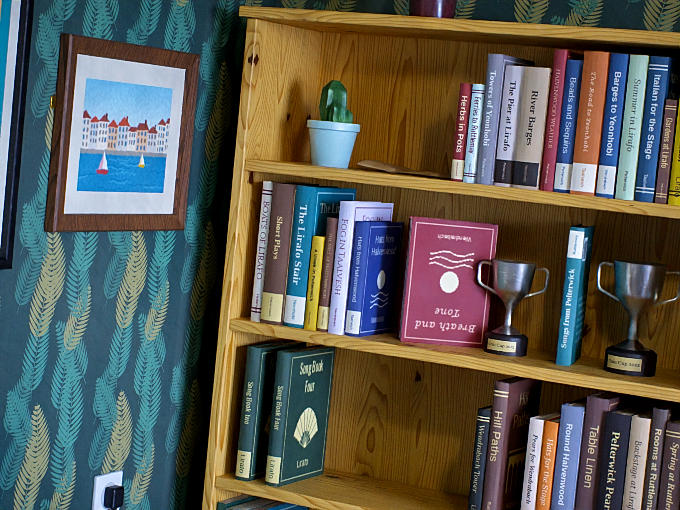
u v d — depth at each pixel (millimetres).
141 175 3169
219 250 3474
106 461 3198
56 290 2995
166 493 3402
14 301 2892
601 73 2968
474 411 3363
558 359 3080
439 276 3196
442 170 3385
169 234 3299
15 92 2804
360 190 3468
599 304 3244
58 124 2923
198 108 3339
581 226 3190
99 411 3158
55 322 3003
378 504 3216
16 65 2802
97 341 3125
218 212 3453
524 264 3131
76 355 3072
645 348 3053
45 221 2938
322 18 3179
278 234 3261
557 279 3281
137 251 3208
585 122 2981
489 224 3200
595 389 3250
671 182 2918
